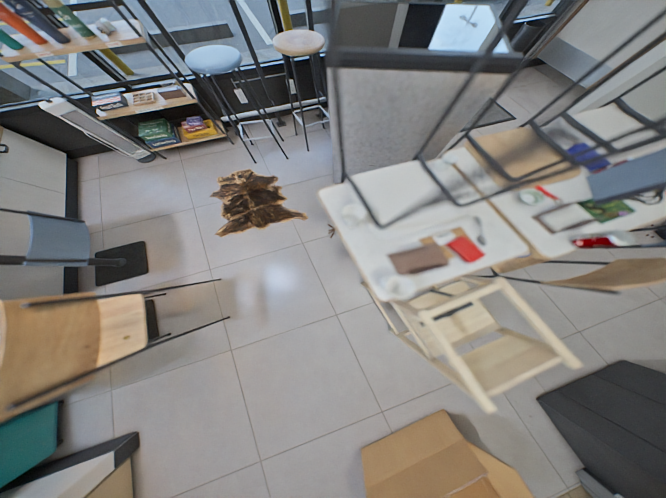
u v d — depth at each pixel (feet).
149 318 3.617
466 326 2.156
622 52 4.894
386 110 2.501
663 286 3.916
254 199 4.649
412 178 1.976
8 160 3.746
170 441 3.001
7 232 3.286
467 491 2.684
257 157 5.165
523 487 2.121
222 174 4.949
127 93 3.960
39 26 2.554
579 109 4.420
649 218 1.852
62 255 2.517
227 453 2.951
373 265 1.671
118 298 2.434
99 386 3.263
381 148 3.291
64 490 2.250
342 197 1.931
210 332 3.577
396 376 3.328
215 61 2.842
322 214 4.518
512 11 0.934
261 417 3.114
